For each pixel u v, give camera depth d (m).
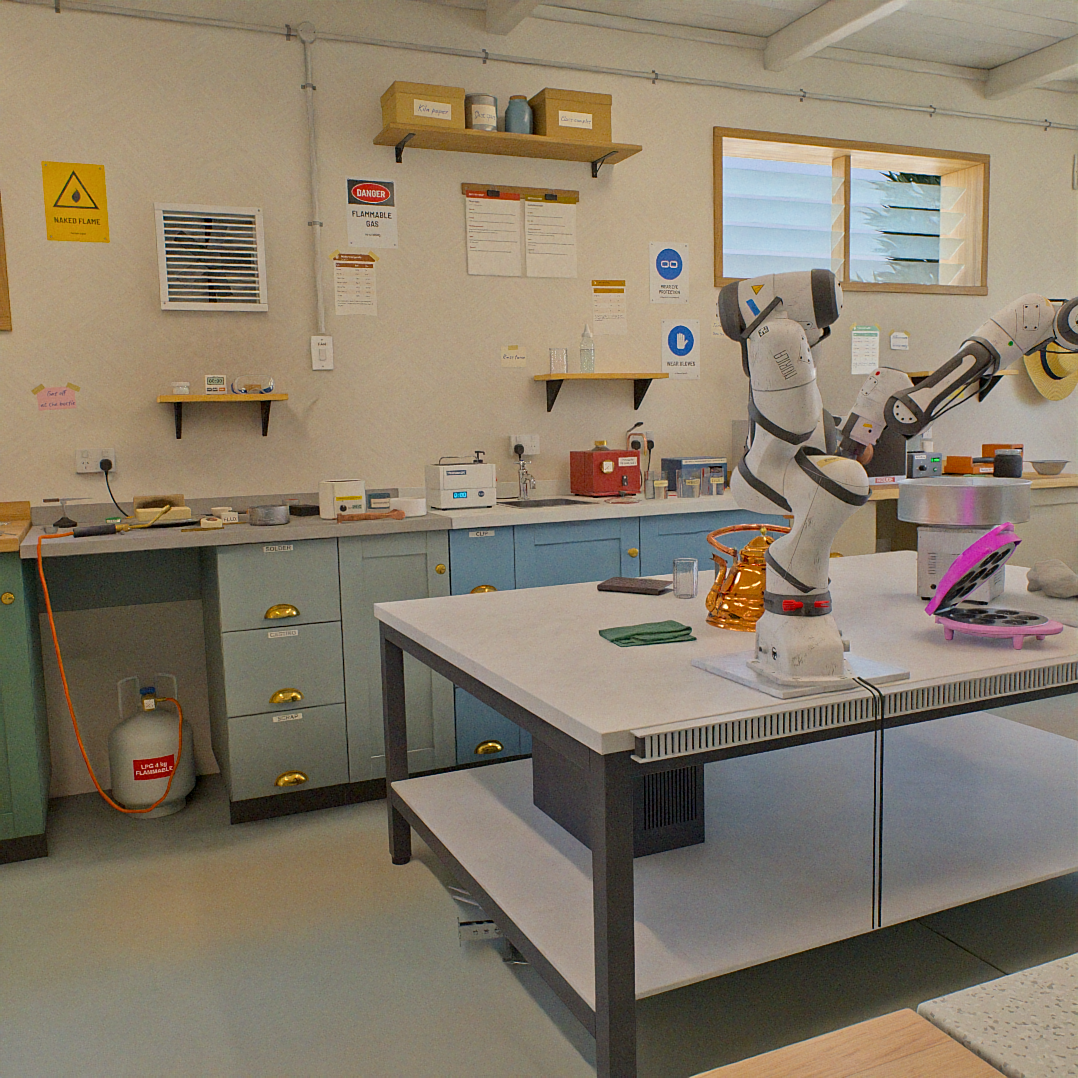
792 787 2.634
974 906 2.470
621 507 3.399
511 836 2.370
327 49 3.479
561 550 3.375
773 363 1.745
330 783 3.133
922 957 2.246
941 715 1.873
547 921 1.965
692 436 4.195
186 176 3.342
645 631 2.204
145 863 2.837
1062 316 2.172
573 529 3.377
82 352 3.271
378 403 3.666
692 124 4.057
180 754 3.157
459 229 3.722
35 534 2.972
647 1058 1.918
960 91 4.572
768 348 1.743
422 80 3.617
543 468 3.946
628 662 2.012
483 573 3.265
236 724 3.003
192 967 2.283
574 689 1.822
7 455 3.215
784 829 2.370
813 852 2.242
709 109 4.080
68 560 3.284
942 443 4.729
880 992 2.116
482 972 2.232
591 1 3.726
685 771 2.267
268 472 3.537
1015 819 2.393
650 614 2.493
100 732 3.403
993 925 2.377
